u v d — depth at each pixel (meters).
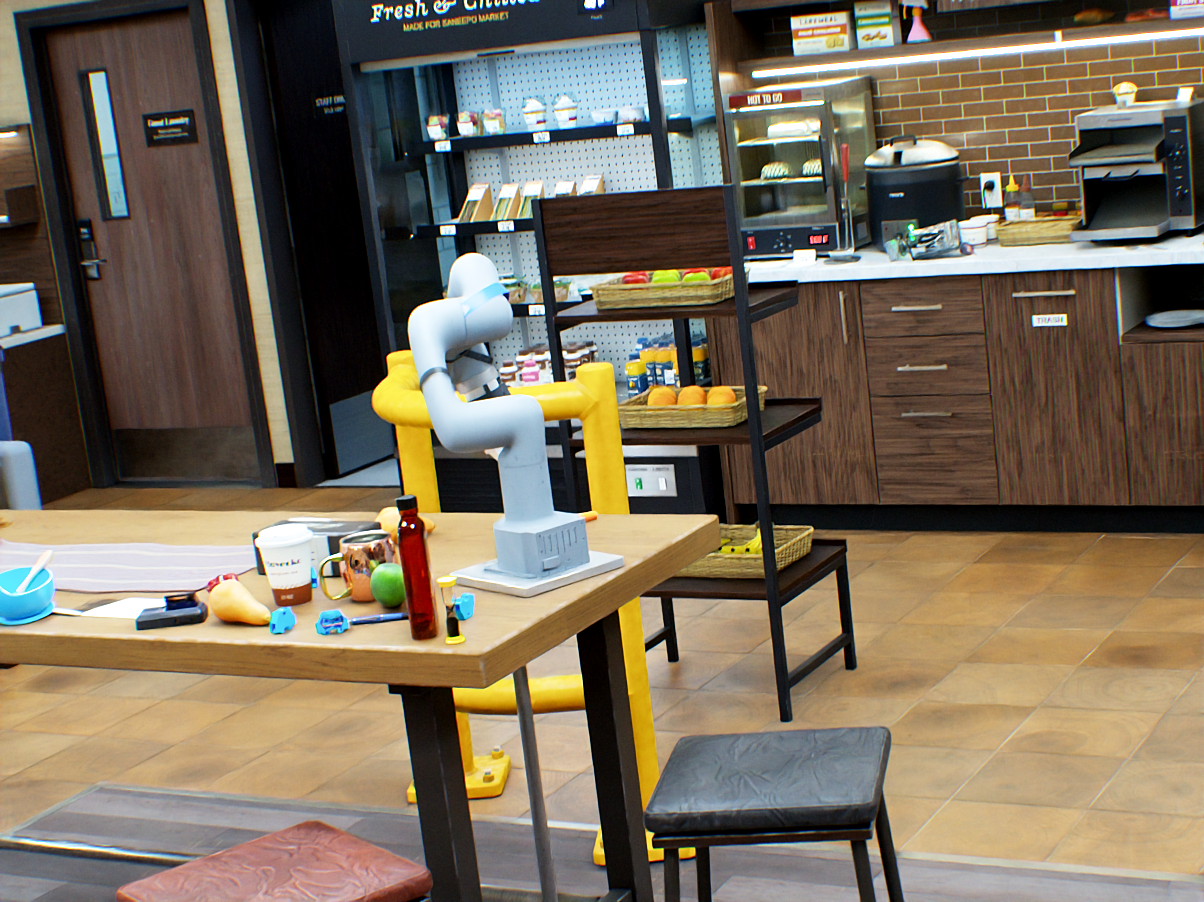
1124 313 6.882
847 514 7.513
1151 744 5.176
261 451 9.394
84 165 9.582
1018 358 7.024
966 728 5.438
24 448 7.263
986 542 7.149
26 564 4.187
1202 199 6.987
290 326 9.228
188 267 9.446
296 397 9.265
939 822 4.863
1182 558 6.697
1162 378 6.818
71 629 3.673
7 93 9.596
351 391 9.504
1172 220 6.935
